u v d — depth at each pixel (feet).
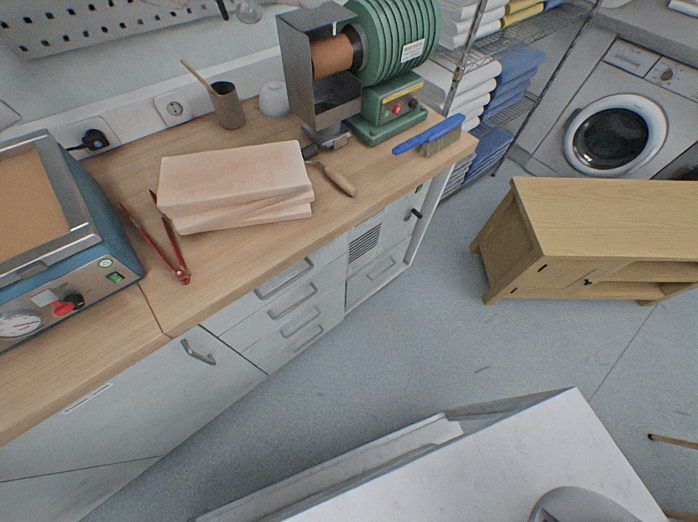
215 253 1.965
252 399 4.164
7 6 1.707
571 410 1.733
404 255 4.878
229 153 2.002
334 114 2.280
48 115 2.186
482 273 5.394
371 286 4.538
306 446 3.900
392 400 4.231
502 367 4.535
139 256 1.929
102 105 2.269
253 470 3.743
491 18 3.163
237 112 2.549
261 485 3.668
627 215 3.848
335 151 2.546
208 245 1.995
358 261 3.529
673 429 4.184
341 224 2.139
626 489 1.546
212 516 3.156
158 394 2.296
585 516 1.304
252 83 2.817
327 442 3.932
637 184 4.165
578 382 4.465
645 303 5.086
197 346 2.163
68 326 1.675
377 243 3.516
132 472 3.160
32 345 1.613
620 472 1.584
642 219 3.822
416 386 4.342
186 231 1.857
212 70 2.593
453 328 4.827
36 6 1.772
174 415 2.801
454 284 5.252
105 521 3.437
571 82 5.223
